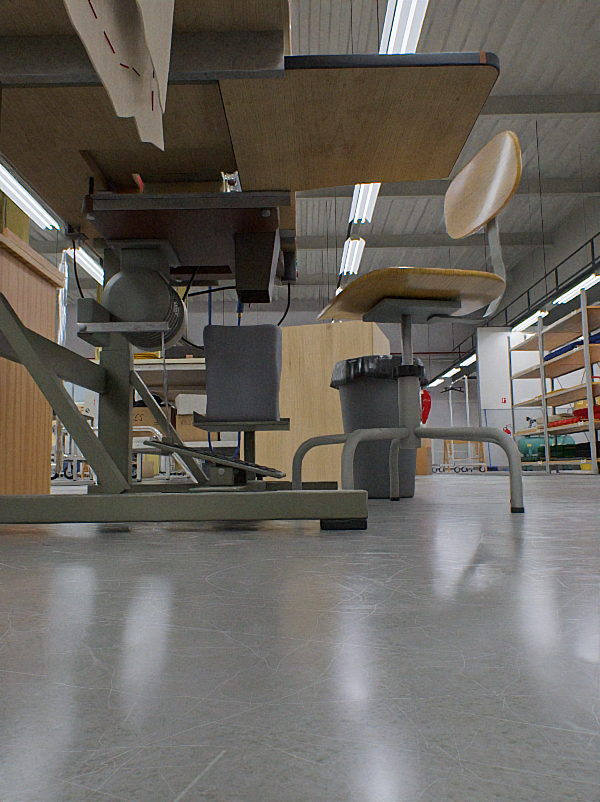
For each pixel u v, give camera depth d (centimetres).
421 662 27.6
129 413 170.2
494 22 921.4
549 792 16.5
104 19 41.6
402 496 180.1
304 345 342.6
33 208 654.0
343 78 96.1
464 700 23.0
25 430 193.5
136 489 166.5
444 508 132.0
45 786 17.2
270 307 2404.0
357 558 60.1
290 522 102.6
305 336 343.0
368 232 1750.7
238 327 149.4
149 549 69.6
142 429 306.5
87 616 37.5
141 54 47.8
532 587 44.4
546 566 53.6
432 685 24.7
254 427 152.1
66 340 2396.6
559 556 59.4
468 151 1296.5
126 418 169.6
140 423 481.9
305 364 341.3
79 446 91.3
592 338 666.8
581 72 1041.8
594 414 665.0
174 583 48.2
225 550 67.7
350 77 95.9
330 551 65.5
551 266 1763.4
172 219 141.7
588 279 957.7
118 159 135.8
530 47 988.1
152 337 155.8
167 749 19.4
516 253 1942.0
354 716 21.7
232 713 22.2
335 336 338.0
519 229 1745.8
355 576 50.0
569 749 18.9
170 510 88.7
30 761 18.7
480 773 17.5
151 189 149.3
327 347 338.7
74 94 108.6
